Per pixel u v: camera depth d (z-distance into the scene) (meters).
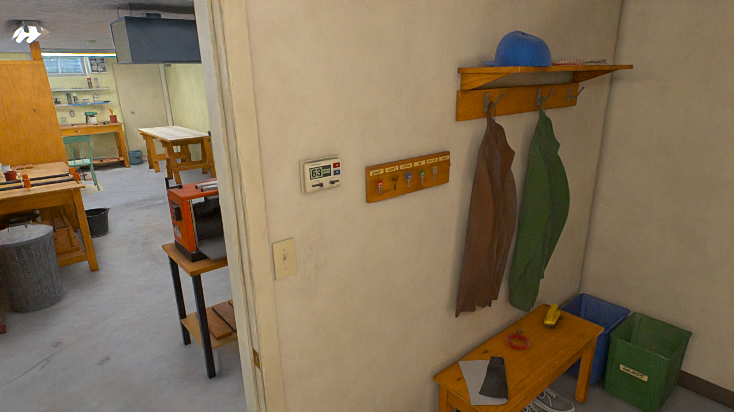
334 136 1.269
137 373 2.635
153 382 2.555
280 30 1.088
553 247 2.125
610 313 2.638
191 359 2.754
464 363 1.959
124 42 2.672
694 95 2.117
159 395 2.451
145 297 3.531
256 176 1.122
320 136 1.238
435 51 1.458
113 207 5.949
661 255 2.381
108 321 3.197
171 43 2.724
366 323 1.545
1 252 3.157
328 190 1.300
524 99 1.838
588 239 2.675
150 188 6.902
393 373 1.714
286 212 1.222
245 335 1.291
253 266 1.177
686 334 2.343
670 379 2.267
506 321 2.233
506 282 2.139
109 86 8.445
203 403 2.385
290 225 1.241
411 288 1.665
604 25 2.188
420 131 1.499
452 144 1.627
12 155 4.601
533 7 1.761
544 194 1.897
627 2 2.248
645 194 2.377
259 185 1.133
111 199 6.333
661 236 2.360
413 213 1.573
